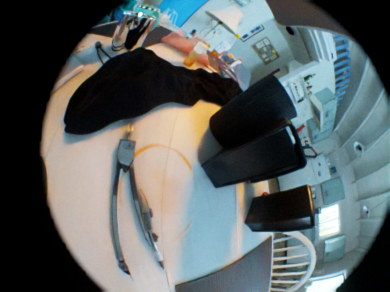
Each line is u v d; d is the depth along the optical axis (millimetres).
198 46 184
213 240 119
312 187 2566
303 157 82
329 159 2319
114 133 79
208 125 205
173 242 85
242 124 166
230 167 132
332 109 1197
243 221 176
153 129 119
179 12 384
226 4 338
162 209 95
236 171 129
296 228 123
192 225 110
